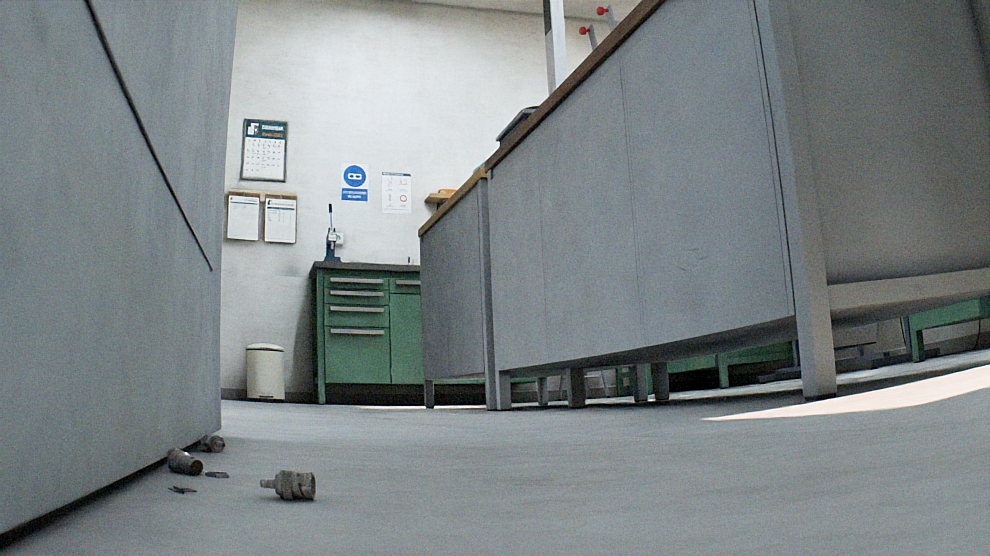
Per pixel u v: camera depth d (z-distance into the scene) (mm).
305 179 5793
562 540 241
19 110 184
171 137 460
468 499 356
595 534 249
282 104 5949
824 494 274
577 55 6910
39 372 191
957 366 1573
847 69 1487
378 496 365
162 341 427
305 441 813
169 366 449
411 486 412
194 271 605
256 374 4874
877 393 1053
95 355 261
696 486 352
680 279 1620
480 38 6685
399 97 6272
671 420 1103
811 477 328
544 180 2426
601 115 2076
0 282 165
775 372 5233
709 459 477
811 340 1208
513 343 2566
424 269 3916
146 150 384
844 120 1439
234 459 529
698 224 1580
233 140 5722
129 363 325
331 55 6222
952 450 322
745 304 1393
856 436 484
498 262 2787
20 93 184
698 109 1626
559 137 2340
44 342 198
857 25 1539
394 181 6005
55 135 219
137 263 357
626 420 1249
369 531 261
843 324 1756
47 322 203
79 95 247
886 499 238
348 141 6009
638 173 1850
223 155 891
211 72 690
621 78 1983
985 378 864
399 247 5826
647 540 230
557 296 2244
